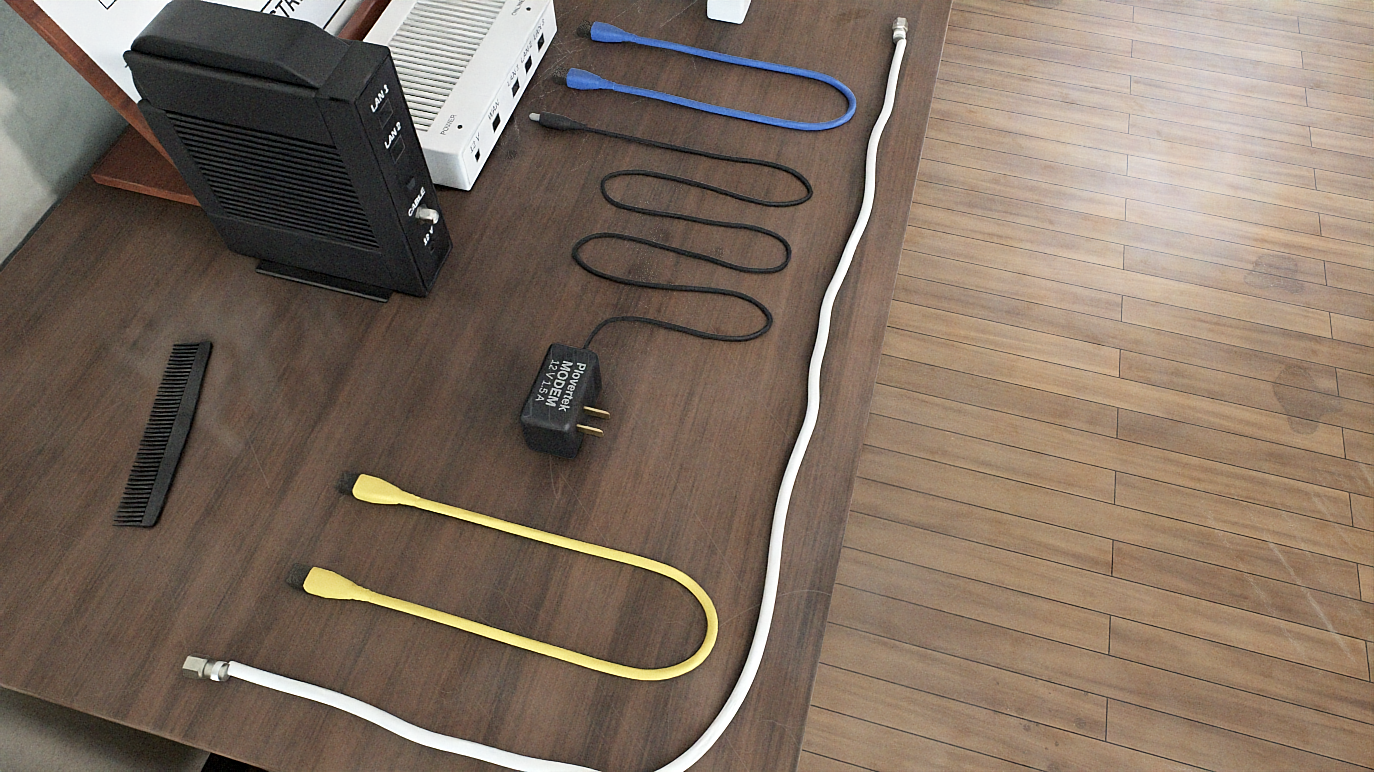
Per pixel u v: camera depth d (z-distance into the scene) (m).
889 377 1.479
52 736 0.828
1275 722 1.202
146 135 0.622
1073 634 1.262
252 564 0.534
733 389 0.598
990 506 1.361
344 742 0.483
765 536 0.544
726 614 0.520
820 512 0.553
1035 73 1.863
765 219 0.675
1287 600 1.288
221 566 0.533
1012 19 1.953
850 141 0.718
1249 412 1.448
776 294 0.639
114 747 0.914
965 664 1.239
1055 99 1.823
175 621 0.516
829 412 0.589
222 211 0.610
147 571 0.531
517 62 0.714
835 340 0.619
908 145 0.716
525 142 0.715
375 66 0.504
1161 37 1.924
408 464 0.568
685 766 0.472
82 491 0.558
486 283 0.643
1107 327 1.533
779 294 0.639
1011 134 1.771
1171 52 1.899
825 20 0.795
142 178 0.680
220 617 0.517
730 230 0.669
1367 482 1.385
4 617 0.517
